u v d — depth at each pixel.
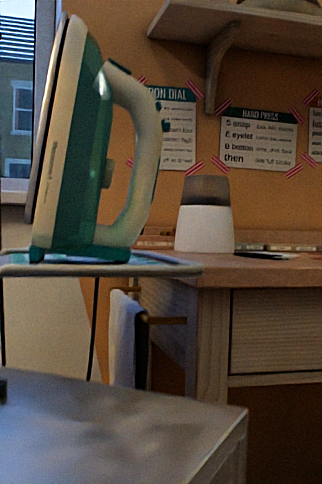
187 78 1.266
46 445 0.297
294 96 1.342
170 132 1.258
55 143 0.574
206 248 1.056
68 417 0.340
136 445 0.301
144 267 0.545
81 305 1.222
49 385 0.405
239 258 0.921
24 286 1.186
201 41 1.247
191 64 1.267
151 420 0.339
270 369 0.772
